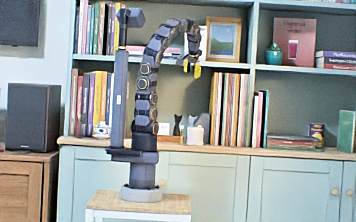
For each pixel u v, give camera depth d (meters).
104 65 3.577
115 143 2.810
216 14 3.568
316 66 3.465
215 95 3.255
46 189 3.160
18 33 3.509
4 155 3.143
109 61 3.516
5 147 3.306
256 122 3.249
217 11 3.567
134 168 2.840
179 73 3.582
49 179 3.182
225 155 3.191
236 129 3.341
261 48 3.578
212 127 3.262
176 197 2.988
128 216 2.697
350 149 3.238
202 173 3.202
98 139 3.225
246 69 3.474
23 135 3.284
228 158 3.192
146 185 2.838
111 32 3.295
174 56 3.577
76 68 3.451
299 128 3.601
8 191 3.166
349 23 3.575
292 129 3.601
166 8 3.564
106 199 2.838
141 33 3.570
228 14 3.568
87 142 3.171
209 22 3.437
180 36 3.572
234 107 3.258
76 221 3.209
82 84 3.299
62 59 3.596
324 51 3.306
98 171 3.198
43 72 3.598
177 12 3.566
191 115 3.593
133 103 3.588
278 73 3.585
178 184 3.203
